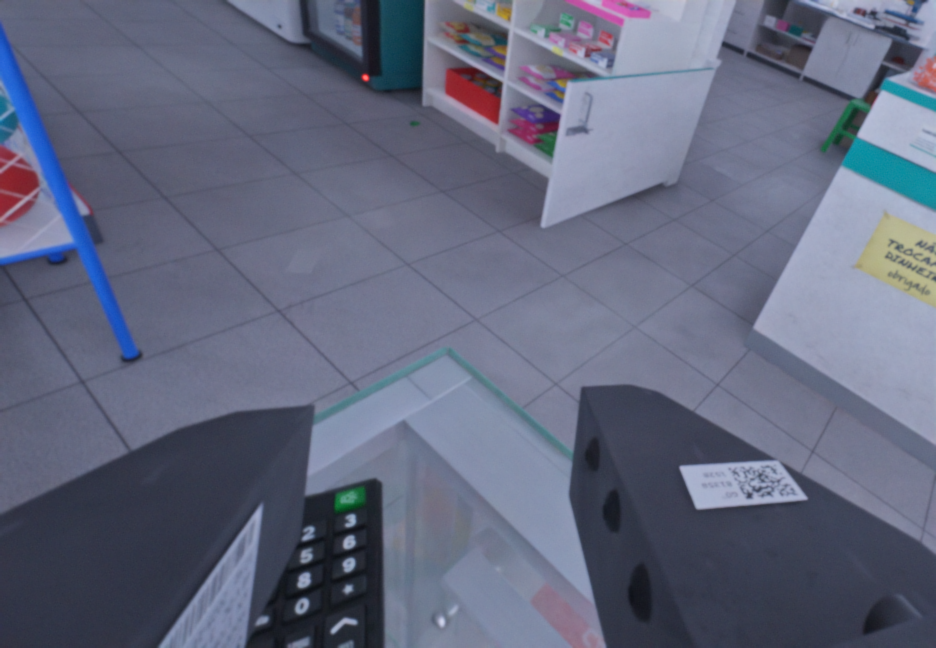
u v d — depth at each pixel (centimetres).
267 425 7.7
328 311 138.7
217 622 5.6
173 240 144.0
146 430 102.5
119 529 5.4
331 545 19.2
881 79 590.2
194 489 6.1
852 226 140.1
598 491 8.2
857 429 157.4
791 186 308.7
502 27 271.0
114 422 102.1
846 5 601.7
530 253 184.2
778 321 163.7
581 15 235.8
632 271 192.4
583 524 8.9
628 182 220.9
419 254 167.5
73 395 104.1
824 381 162.5
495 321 152.6
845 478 140.8
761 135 375.7
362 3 228.6
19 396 101.2
